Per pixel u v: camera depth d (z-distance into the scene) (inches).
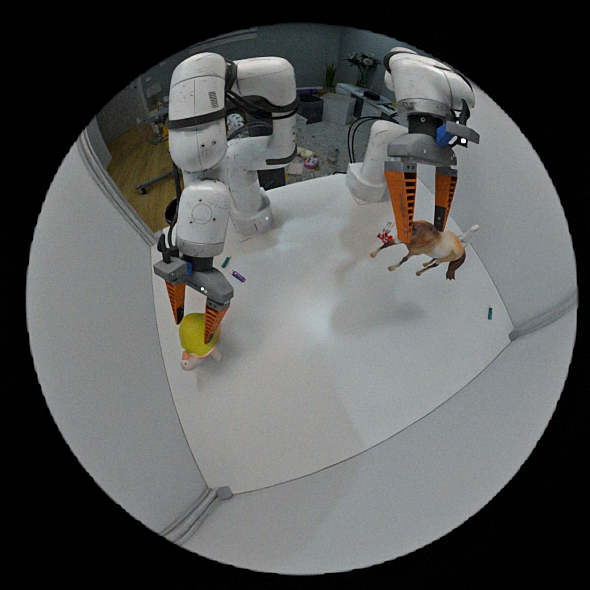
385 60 7.13
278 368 19.54
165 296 21.83
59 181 5.99
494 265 22.41
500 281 22.09
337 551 4.89
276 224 25.10
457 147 19.85
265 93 9.64
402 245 24.69
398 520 5.96
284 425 17.67
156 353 18.56
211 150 8.42
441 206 11.12
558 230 9.55
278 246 24.19
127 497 5.34
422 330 20.96
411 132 8.13
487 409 11.44
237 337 20.48
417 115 7.19
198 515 9.48
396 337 20.70
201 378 18.93
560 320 10.96
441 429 13.44
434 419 15.92
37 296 5.01
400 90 6.60
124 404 11.06
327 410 18.22
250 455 16.51
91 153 9.37
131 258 18.74
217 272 12.85
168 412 16.19
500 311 21.83
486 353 19.91
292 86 9.48
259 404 18.31
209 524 8.96
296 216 25.82
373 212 26.44
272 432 17.41
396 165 7.93
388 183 8.99
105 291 13.21
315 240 24.56
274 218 25.40
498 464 5.15
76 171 8.48
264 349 20.14
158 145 82.81
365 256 23.95
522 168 11.62
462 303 22.14
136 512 4.67
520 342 17.49
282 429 17.53
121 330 14.14
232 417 17.76
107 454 6.69
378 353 20.13
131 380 13.12
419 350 20.21
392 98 72.46
